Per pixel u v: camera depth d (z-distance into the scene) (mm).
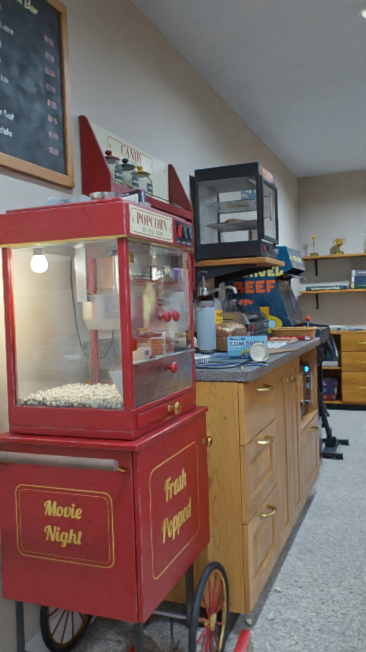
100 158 2038
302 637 1927
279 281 3679
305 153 5202
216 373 1883
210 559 1923
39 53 1841
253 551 1955
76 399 1499
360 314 6056
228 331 2497
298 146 4957
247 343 2185
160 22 2700
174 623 2035
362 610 2080
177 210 2612
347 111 4078
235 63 3190
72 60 2047
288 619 2037
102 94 2244
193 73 3220
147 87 2639
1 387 1654
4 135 1671
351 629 1964
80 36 2101
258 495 2012
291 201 5891
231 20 2705
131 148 2447
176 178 2806
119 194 1479
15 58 1727
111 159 2109
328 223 6136
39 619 1802
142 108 2584
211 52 3040
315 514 3013
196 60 3133
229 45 2965
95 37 2203
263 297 3579
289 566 2438
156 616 2085
